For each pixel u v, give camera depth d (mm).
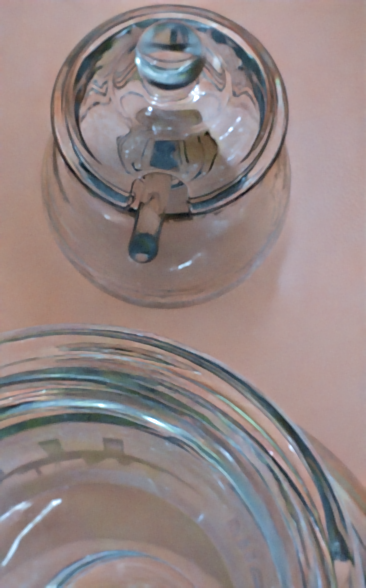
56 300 574
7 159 593
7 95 602
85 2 617
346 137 601
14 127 597
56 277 577
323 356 571
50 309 573
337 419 563
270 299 578
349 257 585
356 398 566
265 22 617
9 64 607
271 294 578
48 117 599
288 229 587
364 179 596
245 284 579
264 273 581
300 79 609
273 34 616
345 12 621
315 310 577
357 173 596
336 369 569
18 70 606
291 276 581
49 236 583
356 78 610
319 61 612
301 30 617
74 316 572
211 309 575
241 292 578
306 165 597
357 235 588
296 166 596
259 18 618
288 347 572
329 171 596
